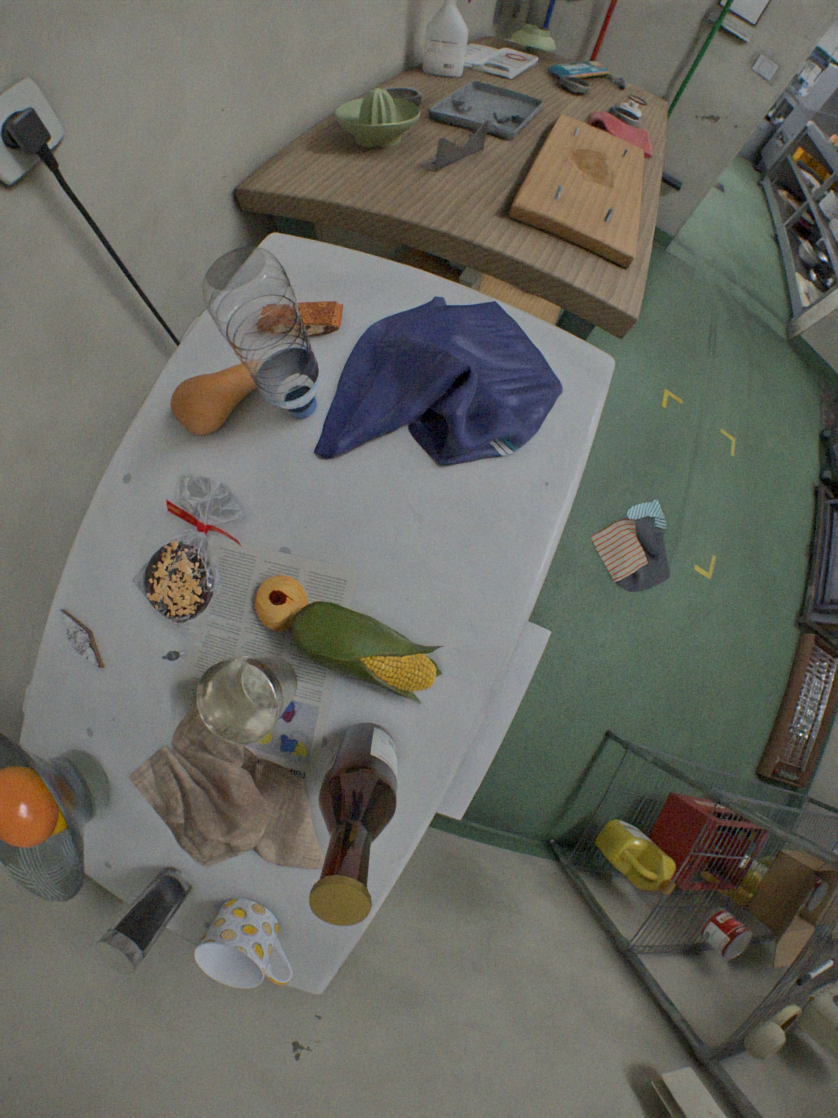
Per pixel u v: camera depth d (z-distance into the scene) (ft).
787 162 4.638
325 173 1.393
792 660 4.194
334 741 1.207
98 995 0.617
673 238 4.659
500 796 3.836
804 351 4.818
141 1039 0.538
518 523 1.321
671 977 1.595
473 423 1.284
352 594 1.266
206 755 1.123
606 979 1.619
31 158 0.467
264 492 1.291
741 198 5.664
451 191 1.403
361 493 1.306
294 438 1.318
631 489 4.321
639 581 4.135
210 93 0.839
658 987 1.414
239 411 1.321
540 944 1.989
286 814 1.137
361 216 1.409
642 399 4.488
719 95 1.963
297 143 1.431
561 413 1.380
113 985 0.704
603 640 4.092
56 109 0.413
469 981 1.516
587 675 4.038
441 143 1.257
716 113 2.241
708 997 1.294
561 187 1.249
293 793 1.139
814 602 4.106
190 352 1.343
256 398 1.330
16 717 1.404
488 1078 0.806
